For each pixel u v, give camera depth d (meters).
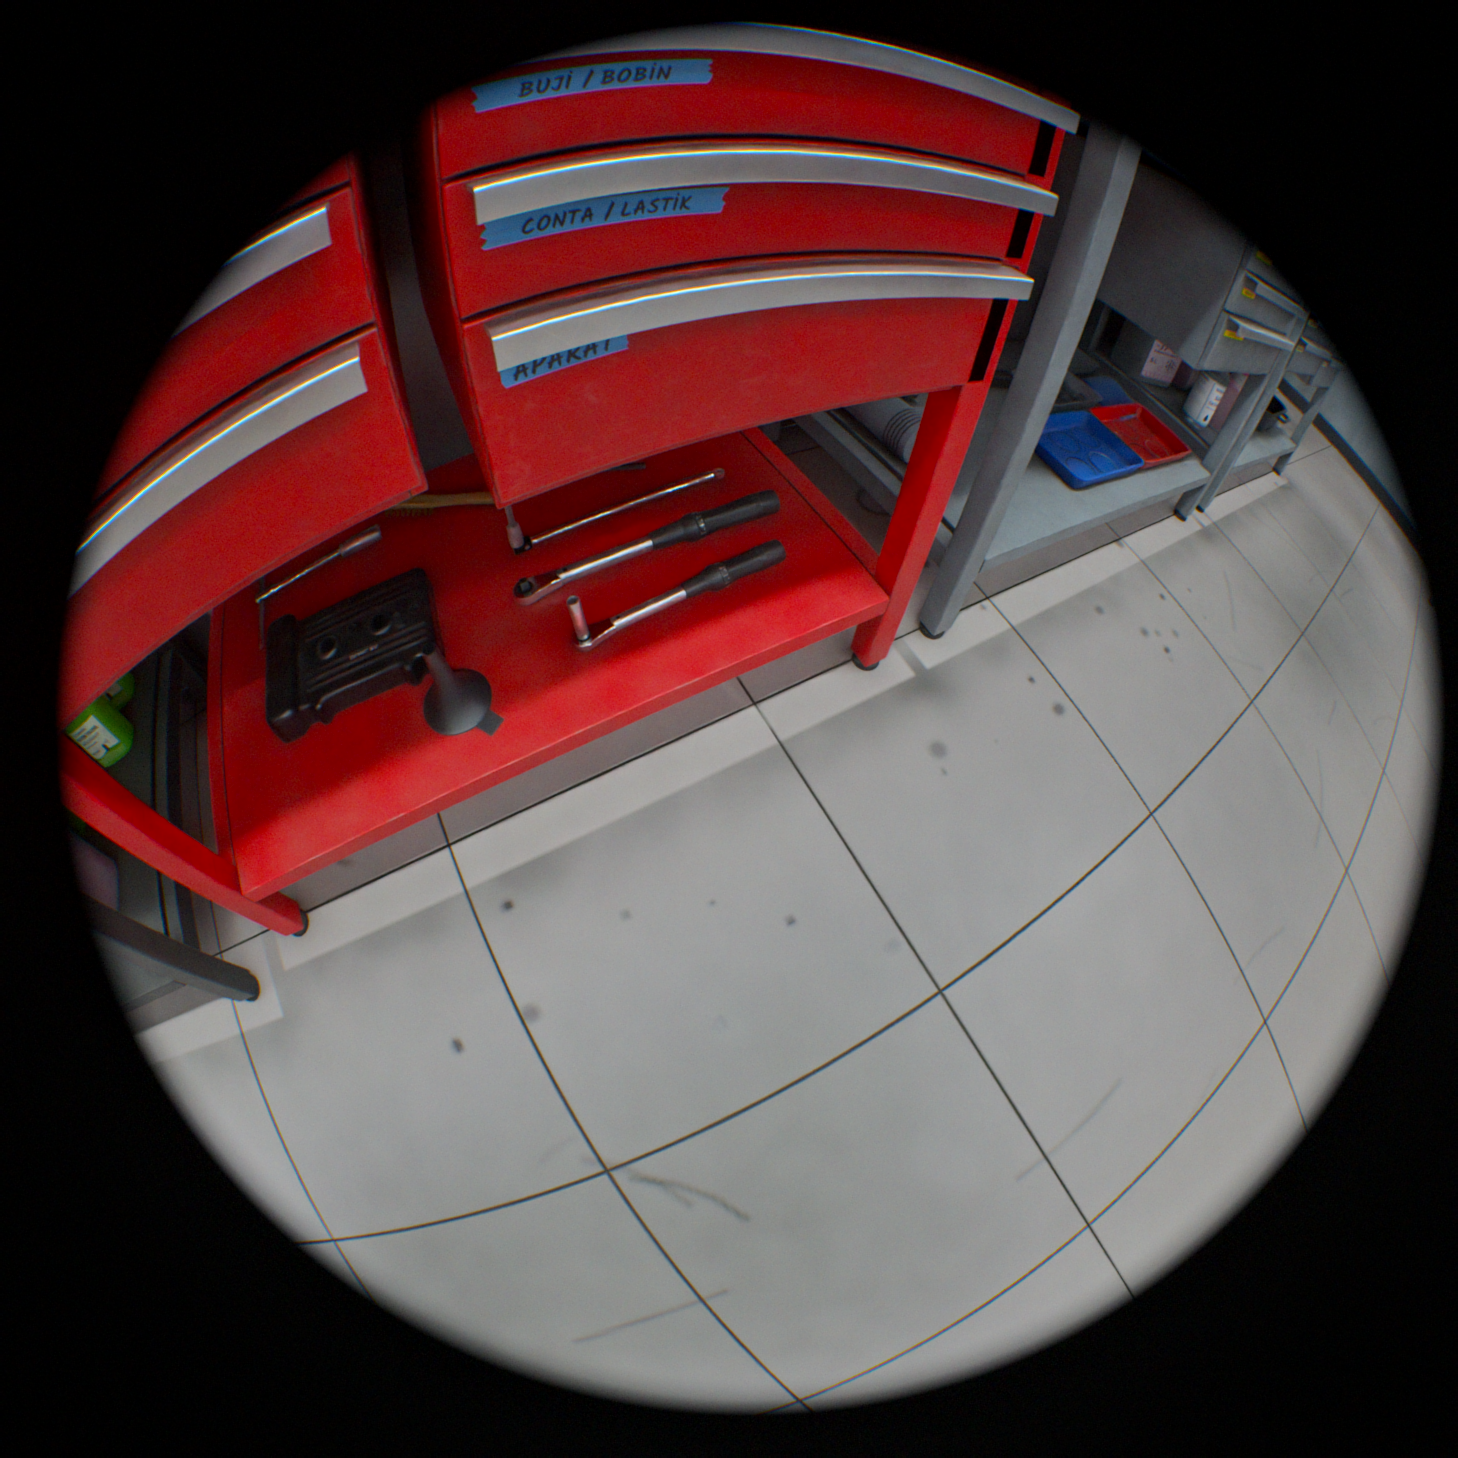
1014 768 0.858
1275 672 1.021
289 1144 0.494
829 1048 0.661
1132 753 0.886
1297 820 0.842
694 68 0.173
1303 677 1.027
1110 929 0.743
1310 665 1.052
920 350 0.438
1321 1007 0.652
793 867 0.770
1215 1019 0.666
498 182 0.180
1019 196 0.294
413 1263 0.446
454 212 0.197
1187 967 0.711
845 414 0.968
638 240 0.266
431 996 0.646
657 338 0.331
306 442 0.253
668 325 0.327
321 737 0.618
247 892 0.515
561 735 0.645
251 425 0.202
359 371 0.223
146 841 0.358
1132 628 1.019
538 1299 0.453
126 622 0.231
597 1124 0.594
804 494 0.859
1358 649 1.127
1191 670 0.987
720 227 0.279
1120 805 0.839
